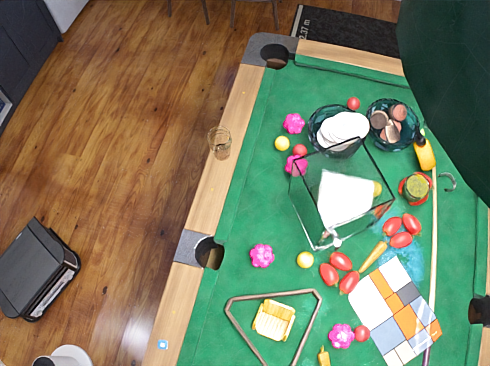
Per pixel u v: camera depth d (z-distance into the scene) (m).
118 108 2.400
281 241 1.148
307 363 0.991
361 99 1.355
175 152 2.225
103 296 1.885
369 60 1.386
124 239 2.015
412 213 1.156
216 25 2.677
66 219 2.086
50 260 1.758
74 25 2.835
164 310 1.041
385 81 1.349
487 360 0.900
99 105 2.425
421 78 0.219
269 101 1.372
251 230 1.169
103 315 1.842
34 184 2.201
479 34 0.181
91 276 1.935
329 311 1.049
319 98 1.366
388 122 1.228
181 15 2.758
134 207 2.092
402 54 0.240
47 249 1.791
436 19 0.208
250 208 1.200
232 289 1.096
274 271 1.111
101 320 1.831
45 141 2.337
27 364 1.732
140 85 2.470
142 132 2.303
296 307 1.061
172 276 1.082
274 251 1.137
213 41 2.603
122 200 2.115
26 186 2.200
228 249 1.148
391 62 1.378
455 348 0.964
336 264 1.069
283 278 1.100
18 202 2.155
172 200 2.096
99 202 2.119
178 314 1.034
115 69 2.557
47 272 1.733
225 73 2.462
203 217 1.154
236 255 1.139
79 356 1.734
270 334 1.026
